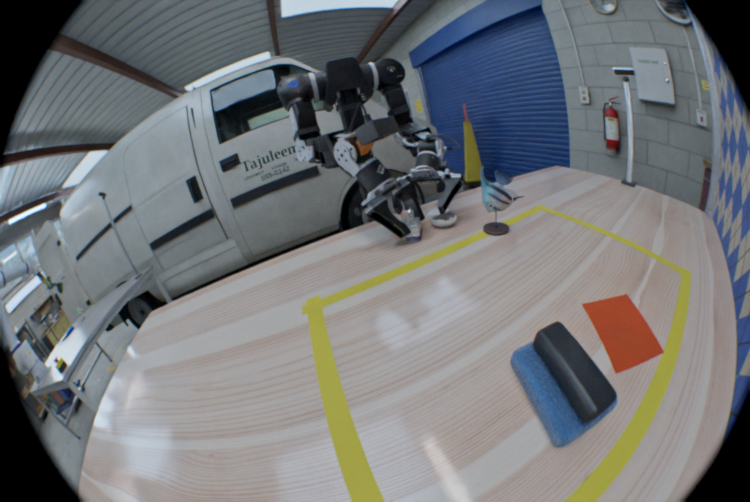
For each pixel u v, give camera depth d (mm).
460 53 2410
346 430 149
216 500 69
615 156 1166
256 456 123
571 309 191
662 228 216
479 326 219
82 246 772
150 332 325
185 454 105
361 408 168
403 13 2256
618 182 479
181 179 1172
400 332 242
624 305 155
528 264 283
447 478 97
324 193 1664
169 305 430
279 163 1440
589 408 75
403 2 1797
